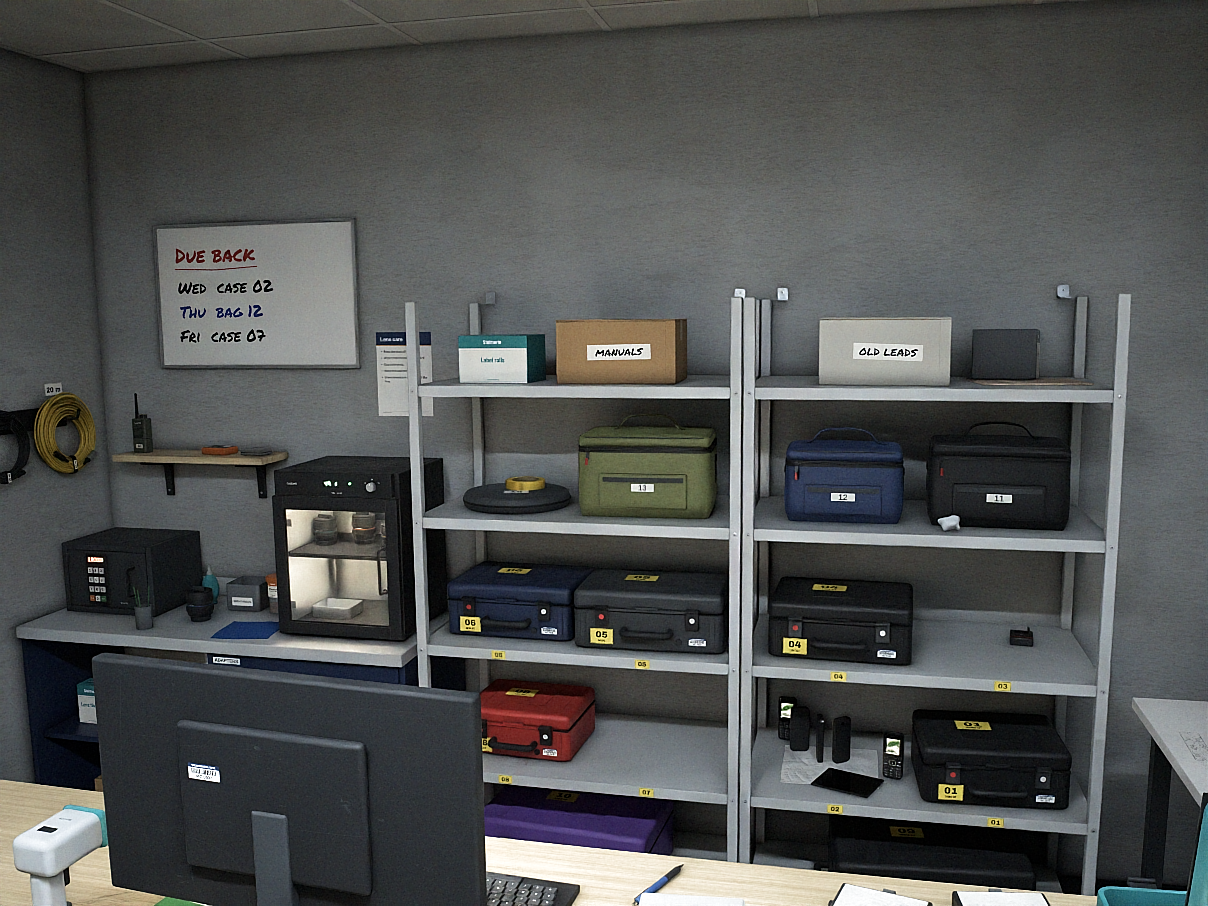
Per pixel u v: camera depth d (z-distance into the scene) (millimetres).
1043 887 3055
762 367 3154
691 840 3373
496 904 1507
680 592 2877
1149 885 1413
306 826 1262
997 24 2922
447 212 3354
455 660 3442
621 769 3008
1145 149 2880
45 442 3395
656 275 3232
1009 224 2986
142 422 3587
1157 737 2289
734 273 3178
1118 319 2465
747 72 3092
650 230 3217
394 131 3358
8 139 3265
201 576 3662
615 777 2956
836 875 1617
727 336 3208
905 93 3002
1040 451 2644
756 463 3196
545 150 3257
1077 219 2944
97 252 3659
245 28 3075
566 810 3152
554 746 3052
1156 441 2974
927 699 3217
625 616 2898
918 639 2981
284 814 1269
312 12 2927
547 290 3315
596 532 2827
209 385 3627
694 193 3173
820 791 2852
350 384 3508
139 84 3537
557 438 3372
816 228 3107
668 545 3336
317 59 3383
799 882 1599
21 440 3303
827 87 3047
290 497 3138
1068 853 3182
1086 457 3022
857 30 3008
